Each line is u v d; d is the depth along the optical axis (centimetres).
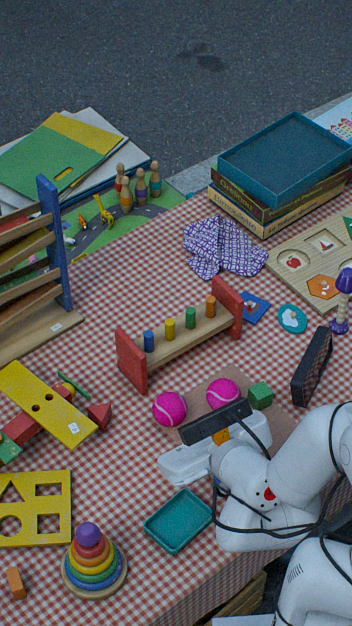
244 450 142.7
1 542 154.3
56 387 167.3
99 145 323.9
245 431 149.7
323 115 216.5
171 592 151.9
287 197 193.5
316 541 117.5
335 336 186.2
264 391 171.8
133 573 153.7
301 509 131.3
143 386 172.9
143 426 171.5
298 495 127.5
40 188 161.9
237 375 178.9
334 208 209.2
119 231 306.7
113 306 188.8
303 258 198.3
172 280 193.8
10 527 157.8
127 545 156.8
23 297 179.7
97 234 305.6
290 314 186.6
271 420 172.8
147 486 163.9
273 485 128.8
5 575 152.4
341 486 172.2
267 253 197.3
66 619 148.3
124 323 186.2
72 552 145.6
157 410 166.9
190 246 197.4
